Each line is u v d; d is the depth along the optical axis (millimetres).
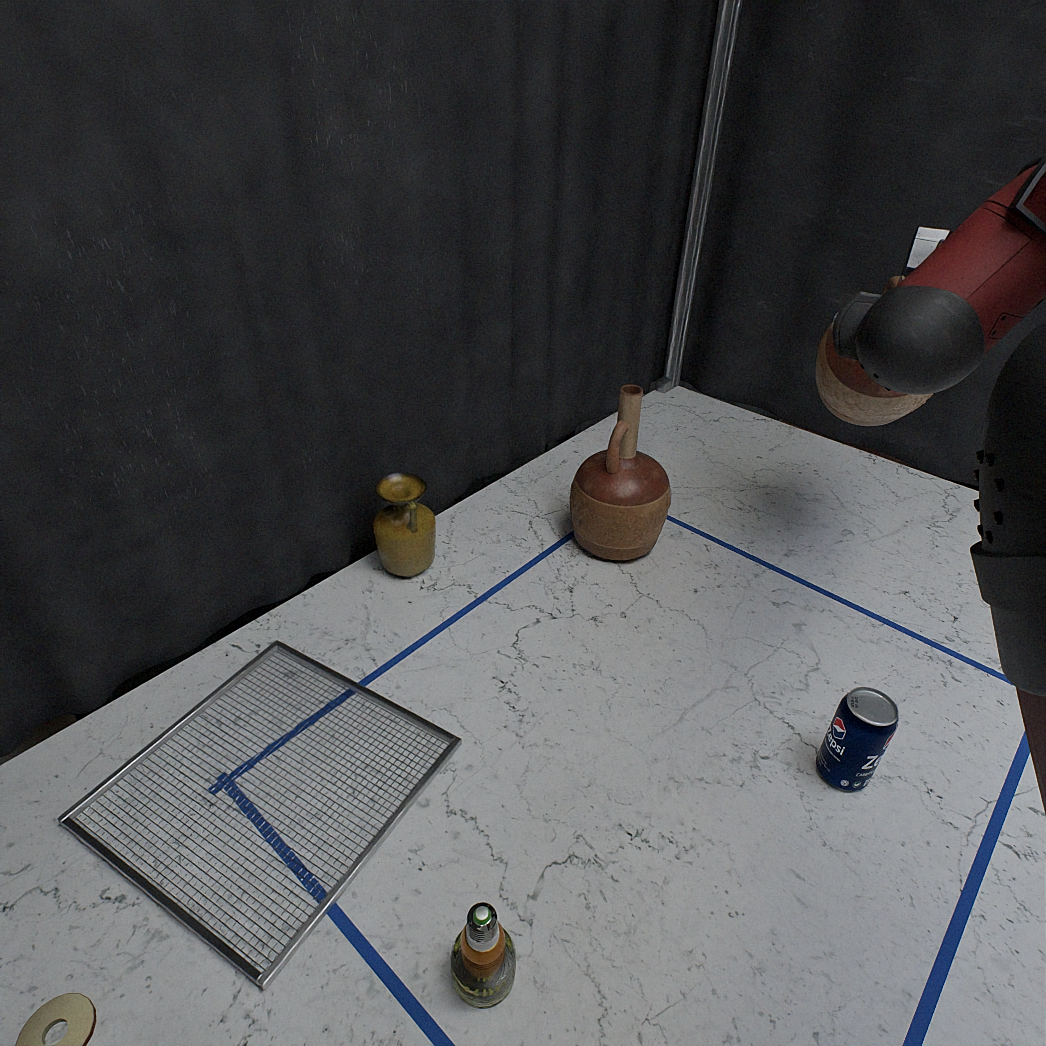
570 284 1279
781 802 810
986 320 540
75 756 843
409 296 1018
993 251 526
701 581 1114
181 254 763
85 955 672
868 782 819
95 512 810
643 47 1169
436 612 1048
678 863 750
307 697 918
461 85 937
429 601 1067
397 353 1047
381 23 825
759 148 1336
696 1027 632
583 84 1098
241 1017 633
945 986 663
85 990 649
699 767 844
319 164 841
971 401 1279
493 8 929
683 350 1620
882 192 1237
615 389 1533
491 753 855
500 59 966
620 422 1040
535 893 723
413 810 794
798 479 1357
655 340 1572
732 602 1077
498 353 1215
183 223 749
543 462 1392
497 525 1223
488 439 1304
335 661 968
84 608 849
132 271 739
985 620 1055
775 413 1564
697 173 1398
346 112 833
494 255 1115
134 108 680
